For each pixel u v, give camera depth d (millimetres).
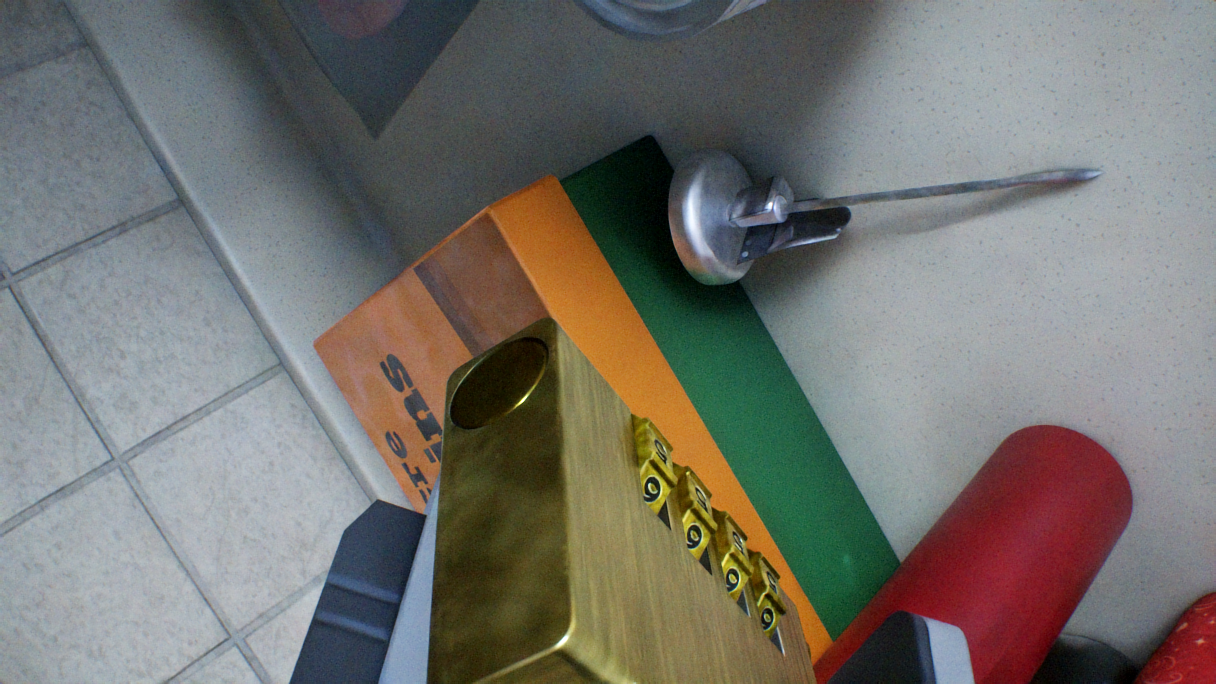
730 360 432
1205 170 293
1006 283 359
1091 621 401
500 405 95
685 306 426
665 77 420
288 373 590
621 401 106
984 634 297
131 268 556
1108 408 353
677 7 263
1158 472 350
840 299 414
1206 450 334
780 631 115
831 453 451
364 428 543
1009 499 338
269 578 551
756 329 444
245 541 550
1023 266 351
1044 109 319
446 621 78
